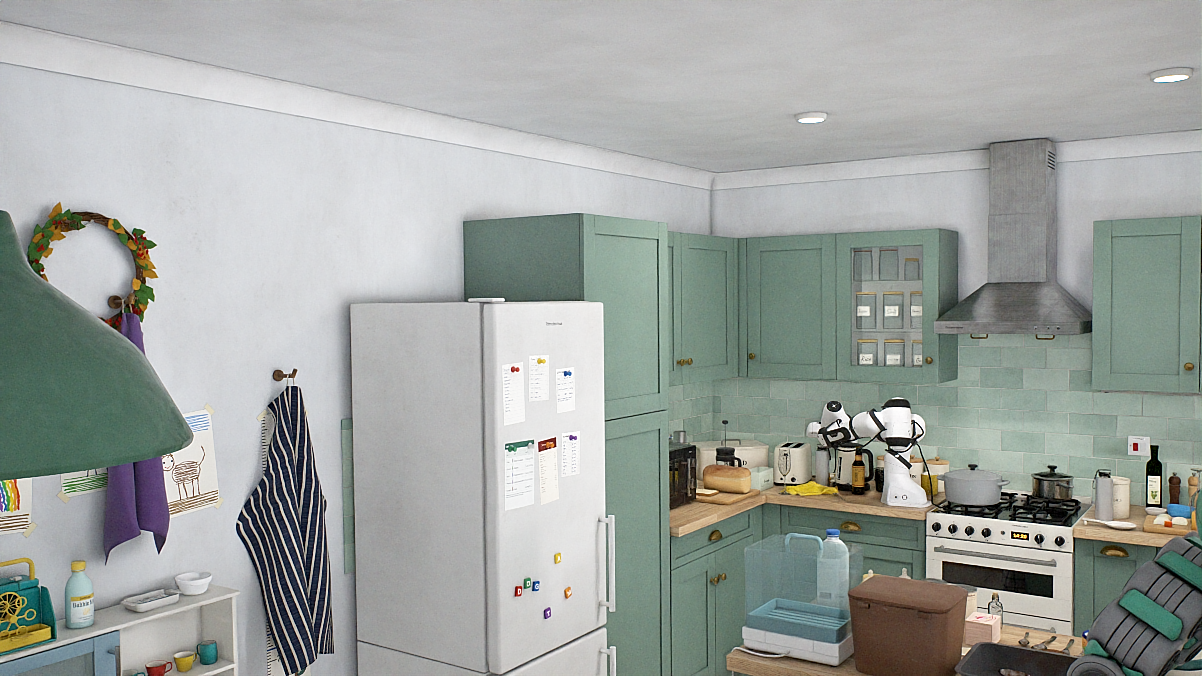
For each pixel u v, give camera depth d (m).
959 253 4.920
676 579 4.247
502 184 4.173
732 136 4.336
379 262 3.617
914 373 4.734
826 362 4.976
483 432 3.161
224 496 3.104
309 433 3.268
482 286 3.933
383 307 3.371
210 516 3.065
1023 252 4.514
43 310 0.819
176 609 2.763
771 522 4.904
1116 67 3.103
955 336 4.901
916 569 4.514
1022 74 3.187
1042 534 4.197
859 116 3.891
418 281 3.780
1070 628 4.145
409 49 2.794
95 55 2.722
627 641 3.953
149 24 2.520
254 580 3.199
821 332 4.993
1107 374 4.274
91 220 2.700
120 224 2.770
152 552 2.910
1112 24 2.611
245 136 3.147
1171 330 4.141
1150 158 4.444
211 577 2.923
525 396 3.230
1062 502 4.652
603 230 3.759
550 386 3.338
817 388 5.354
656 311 4.096
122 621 2.656
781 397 5.473
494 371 3.112
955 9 2.461
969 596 2.847
